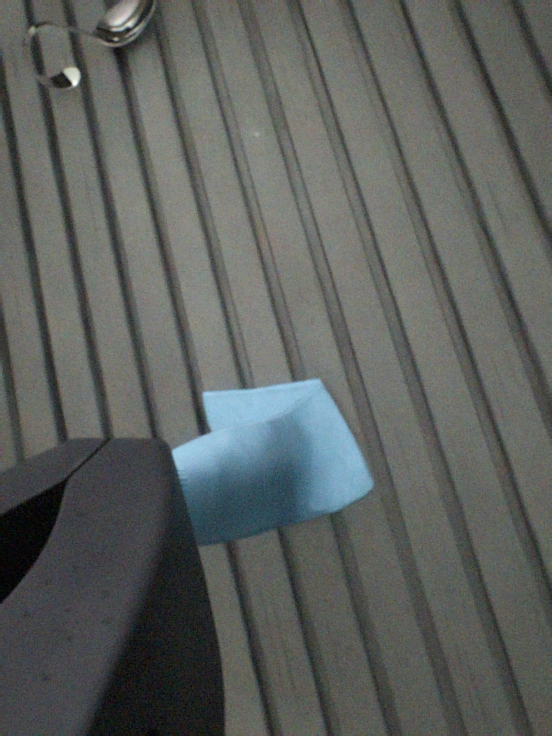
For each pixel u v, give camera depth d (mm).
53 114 444
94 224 417
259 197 392
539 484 323
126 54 438
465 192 374
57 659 82
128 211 412
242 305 381
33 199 432
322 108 407
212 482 209
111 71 437
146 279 400
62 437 401
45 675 79
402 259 363
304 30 421
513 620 314
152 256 402
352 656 329
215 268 401
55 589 93
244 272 385
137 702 88
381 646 326
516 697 318
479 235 367
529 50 382
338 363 360
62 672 80
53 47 454
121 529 106
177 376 382
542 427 328
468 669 315
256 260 384
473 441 335
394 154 389
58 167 443
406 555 343
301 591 352
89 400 393
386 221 370
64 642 84
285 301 375
